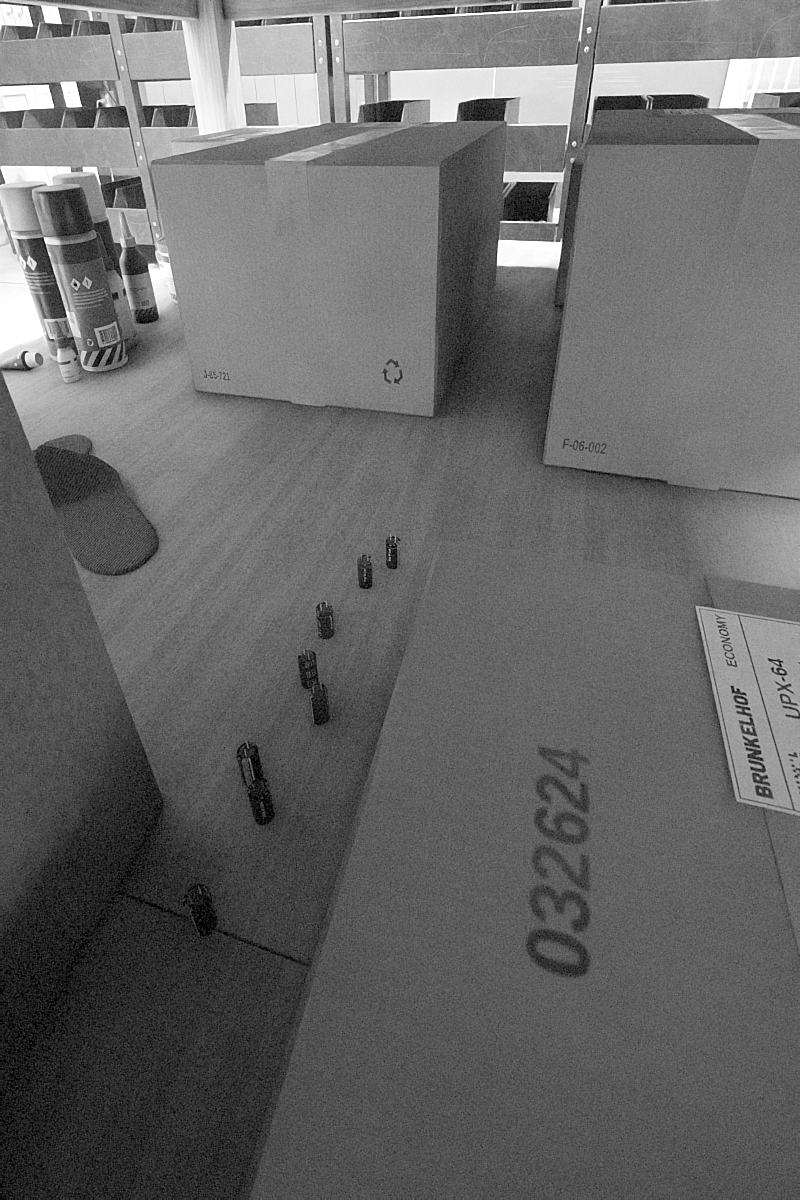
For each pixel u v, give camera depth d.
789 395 0.498
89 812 0.266
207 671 0.404
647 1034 0.158
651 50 1.490
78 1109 0.233
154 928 0.282
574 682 0.249
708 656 0.257
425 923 0.180
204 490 0.581
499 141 0.900
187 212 0.644
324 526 0.530
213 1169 0.219
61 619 0.236
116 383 0.793
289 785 0.337
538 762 0.221
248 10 1.275
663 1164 0.139
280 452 0.636
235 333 0.704
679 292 0.484
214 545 0.512
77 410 0.731
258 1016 0.255
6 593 0.208
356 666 0.404
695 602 0.284
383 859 0.195
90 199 0.831
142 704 0.384
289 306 0.667
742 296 0.472
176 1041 0.249
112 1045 0.248
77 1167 0.221
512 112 1.849
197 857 0.307
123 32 1.858
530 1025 0.160
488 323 0.942
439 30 1.599
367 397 0.698
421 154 0.606
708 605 0.282
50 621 0.230
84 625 0.249
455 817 0.205
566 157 1.661
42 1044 0.249
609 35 1.499
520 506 0.546
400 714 0.239
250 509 0.554
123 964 0.271
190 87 3.180
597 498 0.553
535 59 1.569
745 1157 0.140
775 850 0.194
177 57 1.831
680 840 0.197
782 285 0.460
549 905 0.183
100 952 0.275
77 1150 0.224
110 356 0.823
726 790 0.210
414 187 0.567
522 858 0.194
